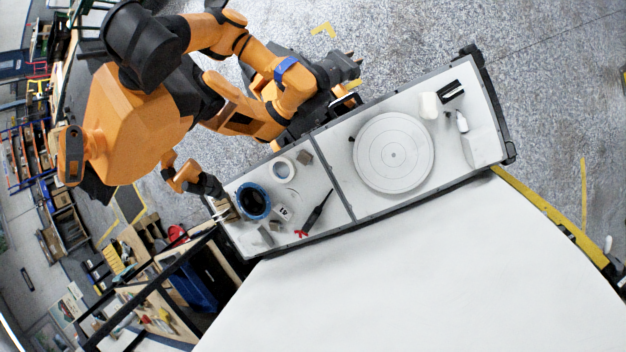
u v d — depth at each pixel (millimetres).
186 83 508
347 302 611
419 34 1264
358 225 1058
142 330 1169
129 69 292
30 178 2162
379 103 822
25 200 2048
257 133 925
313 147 923
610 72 855
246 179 1037
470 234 597
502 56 1163
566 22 907
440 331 374
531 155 1283
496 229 544
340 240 1007
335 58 645
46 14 1336
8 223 1385
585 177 1172
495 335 289
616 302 134
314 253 1006
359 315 540
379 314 511
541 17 977
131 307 658
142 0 1365
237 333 653
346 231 1062
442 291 474
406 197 898
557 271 301
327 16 1349
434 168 842
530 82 1153
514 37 1096
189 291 1229
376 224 980
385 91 1418
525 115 1226
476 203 712
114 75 291
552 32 982
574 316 195
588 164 1139
